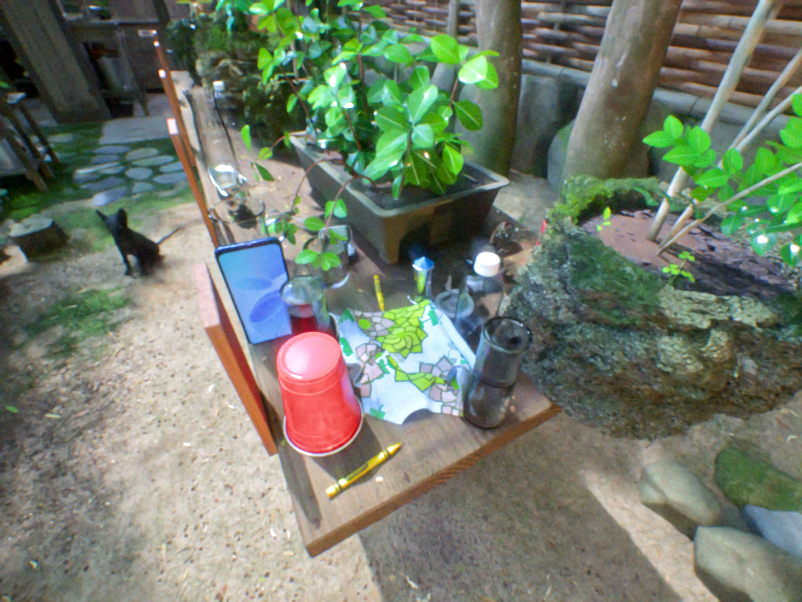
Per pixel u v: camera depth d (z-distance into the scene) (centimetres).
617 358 32.7
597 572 89.3
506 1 129.3
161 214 215.9
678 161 29.0
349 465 39.0
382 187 64.8
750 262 38.1
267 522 95.0
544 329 41.9
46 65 308.8
